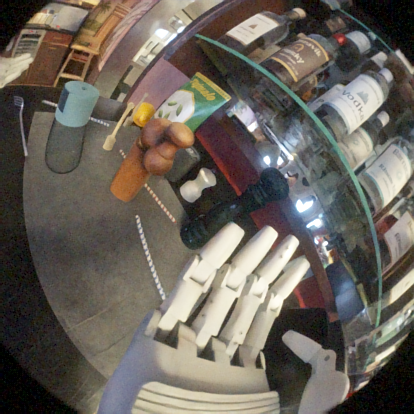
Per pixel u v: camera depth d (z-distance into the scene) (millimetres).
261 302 71
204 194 450
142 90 609
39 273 74
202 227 249
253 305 67
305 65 140
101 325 95
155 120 159
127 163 179
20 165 93
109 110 318
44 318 50
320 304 322
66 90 78
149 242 218
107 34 908
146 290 166
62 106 87
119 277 151
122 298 136
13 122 78
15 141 85
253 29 152
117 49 804
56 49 440
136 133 355
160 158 136
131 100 662
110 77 1072
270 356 102
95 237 156
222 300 63
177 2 519
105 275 139
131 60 1086
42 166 126
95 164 211
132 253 185
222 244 68
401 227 76
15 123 82
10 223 64
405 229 67
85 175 186
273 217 400
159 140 158
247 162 418
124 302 135
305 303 354
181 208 327
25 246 73
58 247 109
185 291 59
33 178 108
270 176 183
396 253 75
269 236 73
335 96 134
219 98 231
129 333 111
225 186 423
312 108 221
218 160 464
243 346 57
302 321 135
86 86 103
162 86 540
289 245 76
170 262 225
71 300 89
